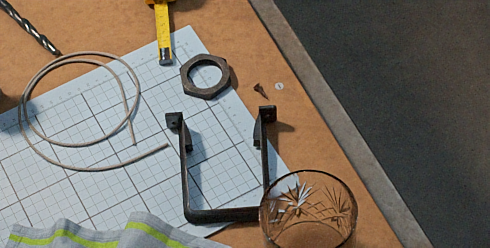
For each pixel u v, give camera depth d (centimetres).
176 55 107.5
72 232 95.3
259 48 107.7
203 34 109.1
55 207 98.8
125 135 102.6
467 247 192.6
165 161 100.8
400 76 213.8
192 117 103.3
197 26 109.7
